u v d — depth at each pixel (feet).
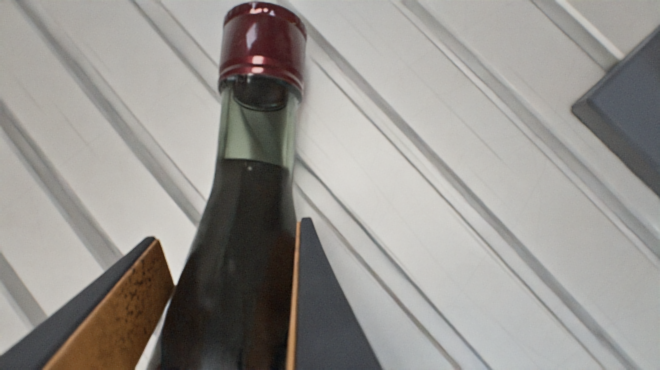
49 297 0.481
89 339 0.232
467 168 0.458
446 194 0.496
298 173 0.513
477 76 0.508
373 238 0.460
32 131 0.505
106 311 0.253
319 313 0.212
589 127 0.447
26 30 0.520
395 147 0.469
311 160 0.473
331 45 0.487
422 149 0.483
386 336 0.446
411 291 0.487
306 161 0.473
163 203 0.482
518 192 0.451
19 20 0.523
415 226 0.456
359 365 0.172
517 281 0.442
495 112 0.462
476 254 0.448
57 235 0.488
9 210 0.496
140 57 0.503
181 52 0.542
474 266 0.447
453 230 0.452
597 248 0.438
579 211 0.444
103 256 0.493
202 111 0.490
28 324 0.482
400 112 0.471
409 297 0.487
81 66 0.552
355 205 0.464
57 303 0.479
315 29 0.491
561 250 0.441
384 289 0.452
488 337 0.438
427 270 0.450
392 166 0.465
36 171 0.507
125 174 0.489
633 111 0.412
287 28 0.393
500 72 0.467
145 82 0.499
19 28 0.521
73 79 0.508
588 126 0.447
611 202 0.463
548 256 0.442
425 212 0.457
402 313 0.448
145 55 0.503
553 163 0.453
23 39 0.519
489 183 0.455
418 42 0.478
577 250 0.440
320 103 0.479
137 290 0.297
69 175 0.495
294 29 0.401
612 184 0.444
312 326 0.202
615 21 0.462
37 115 0.506
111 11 0.513
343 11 0.489
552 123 0.456
